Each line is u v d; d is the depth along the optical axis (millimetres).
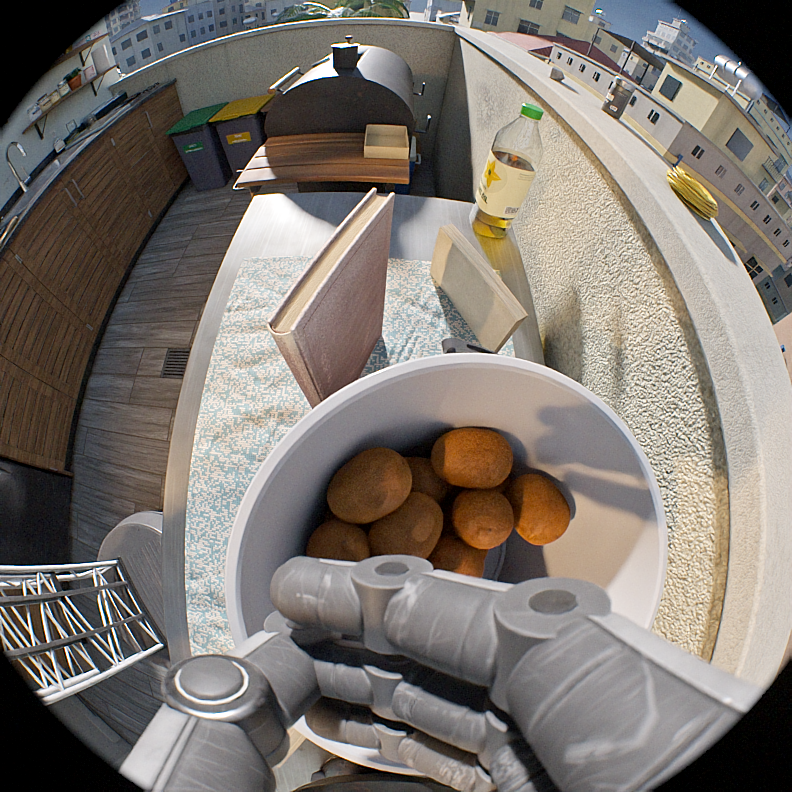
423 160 1934
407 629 54
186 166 1446
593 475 211
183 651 265
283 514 180
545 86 363
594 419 184
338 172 588
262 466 148
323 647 72
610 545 195
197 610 295
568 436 213
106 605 538
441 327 472
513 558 333
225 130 1266
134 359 1223
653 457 264
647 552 156
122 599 594
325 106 590
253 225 526
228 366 421
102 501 965
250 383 415
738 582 105
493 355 182
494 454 234
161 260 1450
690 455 211
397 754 52
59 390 891
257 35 871
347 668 64
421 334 464
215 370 417
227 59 981
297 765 262
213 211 1610
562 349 475
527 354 471
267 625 77
